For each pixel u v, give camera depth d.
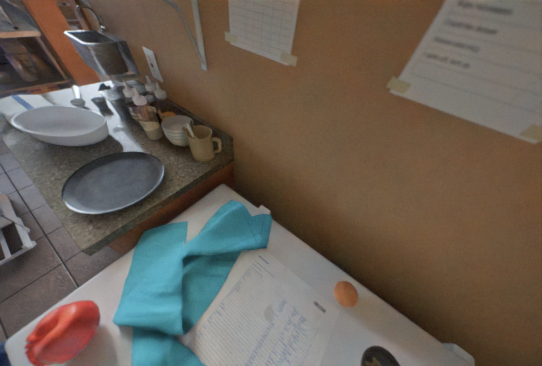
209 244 0.518
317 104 0.423
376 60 0.313
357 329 0.454
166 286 0.435
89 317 0.355
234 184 0.941
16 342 0.365
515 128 0.262
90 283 0.444
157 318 0.389
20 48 1.606
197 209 0.618
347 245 0.661
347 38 0.320
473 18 0.231
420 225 0.441
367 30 0.299
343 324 0.457
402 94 0.318
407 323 0.477
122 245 0.559
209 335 0.409
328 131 0.445
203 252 0.493
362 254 0.639
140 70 0.847
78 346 0.337
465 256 0.418
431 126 0.320
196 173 0.673
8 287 1.060
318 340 0.429
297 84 0.424
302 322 0.448
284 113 0.494
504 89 0.249
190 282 0.459
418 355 0.436
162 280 0.445
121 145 0.718
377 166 0.421
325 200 0.594
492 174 0.307
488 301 0.448
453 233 0.404
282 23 0.368
